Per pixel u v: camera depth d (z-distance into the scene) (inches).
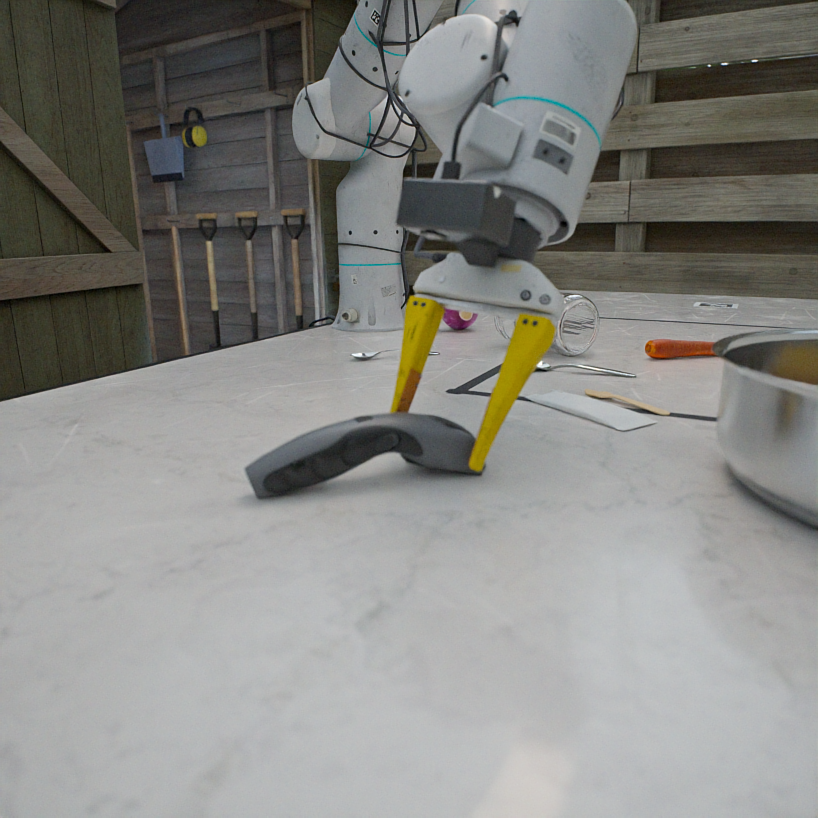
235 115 122.66
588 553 13.98
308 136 41.92
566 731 8.96
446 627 11.44
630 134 88.87
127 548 14.49
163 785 8.12
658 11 85.97
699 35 81.62
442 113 20.95
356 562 13.78
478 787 8.06
